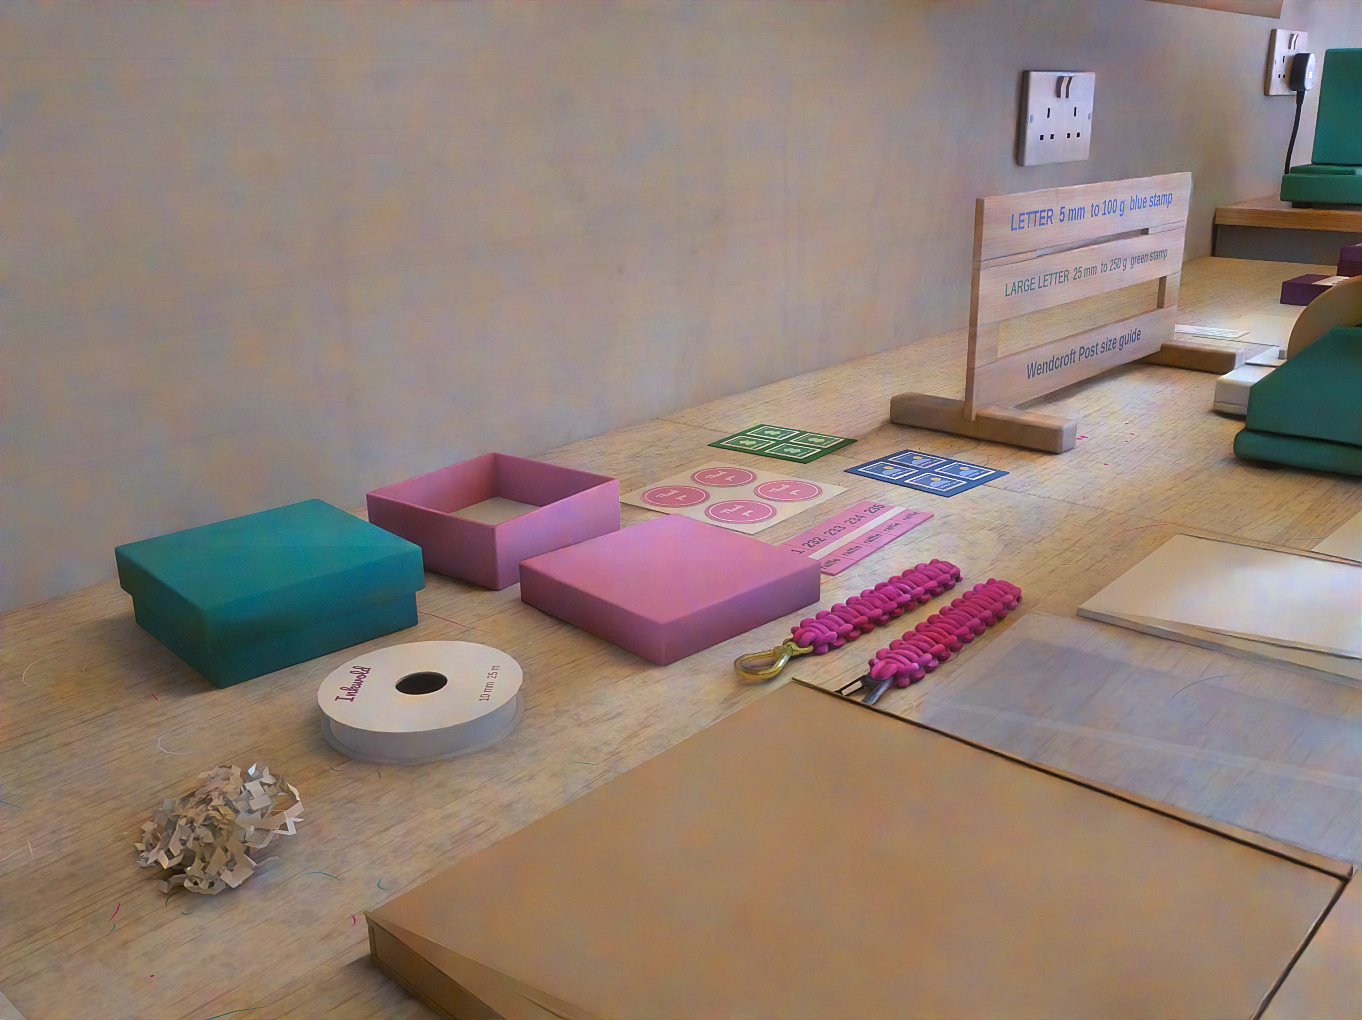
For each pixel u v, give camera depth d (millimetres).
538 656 472
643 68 756
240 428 597
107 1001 292
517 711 427
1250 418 686
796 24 861
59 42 499
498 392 718
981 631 481
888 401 853
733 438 762
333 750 405
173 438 571
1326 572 520
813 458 719
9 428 514
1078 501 639
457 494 619
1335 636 456
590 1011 259
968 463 705
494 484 639
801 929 281
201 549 492
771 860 310
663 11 759
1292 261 1544
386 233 638
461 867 318
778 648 460
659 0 755
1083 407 828
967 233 1103
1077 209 796
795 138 885
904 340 1056
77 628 504
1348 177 1502
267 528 516
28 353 514
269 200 585
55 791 383
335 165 608
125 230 535
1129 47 1292
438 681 428
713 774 357
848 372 944
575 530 569
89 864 345
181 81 541
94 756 403
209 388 580
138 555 487
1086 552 568
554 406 755
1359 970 257
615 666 462
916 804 331
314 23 584
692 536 544
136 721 426
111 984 298
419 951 285
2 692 449
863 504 636
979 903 285
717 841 321
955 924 278
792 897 294
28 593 534
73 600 532
